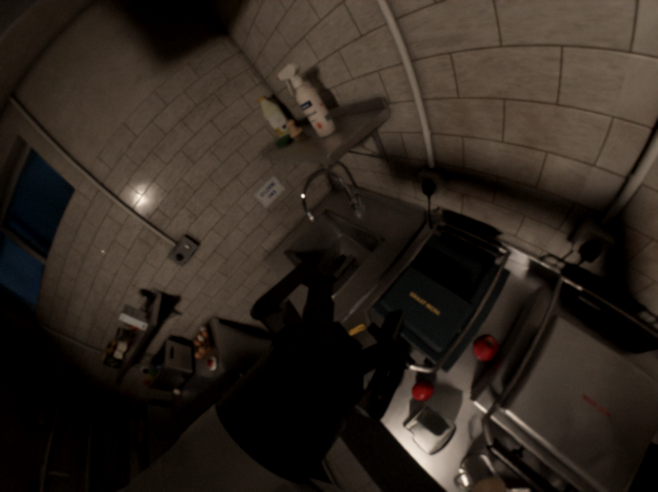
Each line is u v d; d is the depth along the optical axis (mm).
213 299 1072
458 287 416
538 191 243
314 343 109
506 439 175
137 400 947
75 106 271
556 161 171
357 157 764
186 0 298
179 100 547
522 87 144
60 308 449
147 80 422
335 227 1212
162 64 422
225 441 50
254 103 734
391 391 115
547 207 240
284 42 418
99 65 257
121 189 554
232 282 1104
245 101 707
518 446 144
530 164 226
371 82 390
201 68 523
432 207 633
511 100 178
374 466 694
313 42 368
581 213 165
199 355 905
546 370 150
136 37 288
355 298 685
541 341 192
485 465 140
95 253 552
